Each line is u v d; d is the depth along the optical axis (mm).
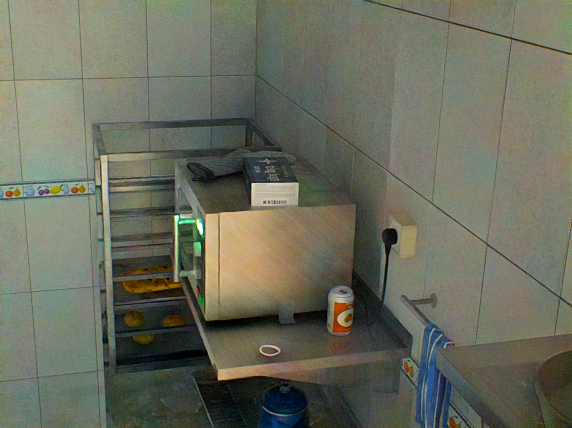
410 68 1963
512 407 1058
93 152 3146
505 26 1547
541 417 1038
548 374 1064
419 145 1942
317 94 2657
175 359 3486
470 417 1780
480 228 1686
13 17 3106
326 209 2105
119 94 3303
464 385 1122
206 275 2078
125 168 3408
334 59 2479
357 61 2295
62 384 3651
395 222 2006
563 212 1406
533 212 1494
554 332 1458
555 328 1454
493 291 1652
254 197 2079
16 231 3374
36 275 3457
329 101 2547
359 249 2374
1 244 3375
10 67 3160
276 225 2083
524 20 1483
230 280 2099
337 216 2120
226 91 3415
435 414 1762
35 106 3232
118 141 3364
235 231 2059
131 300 2985
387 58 2092
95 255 3496
